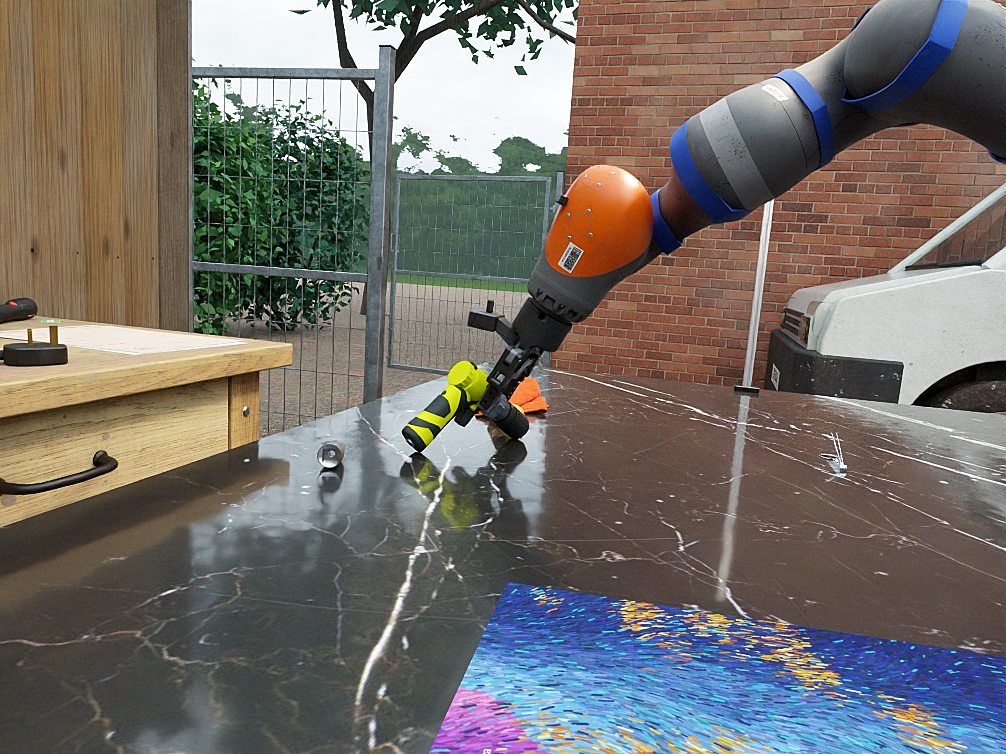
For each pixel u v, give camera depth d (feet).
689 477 3.067
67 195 4.780
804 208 17.272
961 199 16.283
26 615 1.574
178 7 5.516
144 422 2.976
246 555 1.966
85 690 1.325
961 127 2.317
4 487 2.357
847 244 17.098
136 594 1.703
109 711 1.270
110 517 2.172
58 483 2.445
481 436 3.559
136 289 5.441
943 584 2.095
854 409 5.197
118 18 5.004
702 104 17.642
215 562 1.908
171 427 3.130
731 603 1.874
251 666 1.438
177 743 1.200
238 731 1.240
